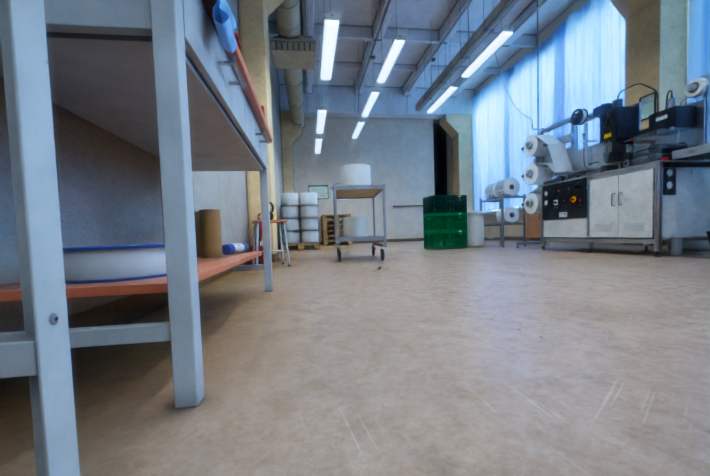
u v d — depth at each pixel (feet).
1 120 2.479
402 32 23.528
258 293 5.727
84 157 3.394
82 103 2.743
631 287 5.151
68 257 2.176
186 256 1.878
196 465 1.428
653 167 9.732
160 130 1.830
